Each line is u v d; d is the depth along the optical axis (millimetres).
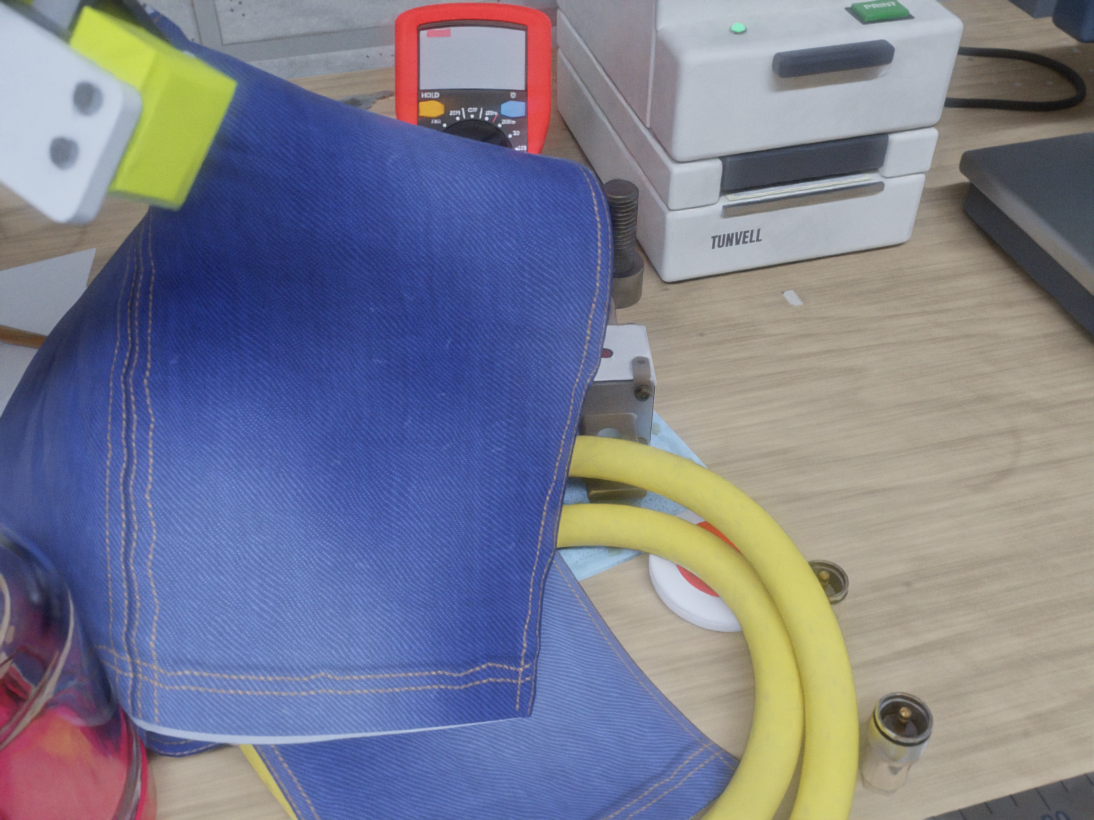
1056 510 496
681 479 437
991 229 634
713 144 561
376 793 357
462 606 399
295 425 369
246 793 395
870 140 588
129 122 207
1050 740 411
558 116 764
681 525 445
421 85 586
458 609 398
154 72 208
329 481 378
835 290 617
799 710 386
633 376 489
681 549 440
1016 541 482
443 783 369
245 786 397
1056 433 532
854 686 386
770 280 623
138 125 211
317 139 330
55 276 603
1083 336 587
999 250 646
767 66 540
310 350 363
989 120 761
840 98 564
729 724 416
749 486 506
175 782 398
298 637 368
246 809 390
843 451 523
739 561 428
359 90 791
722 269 615
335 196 337
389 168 341
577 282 379
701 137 556
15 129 213
